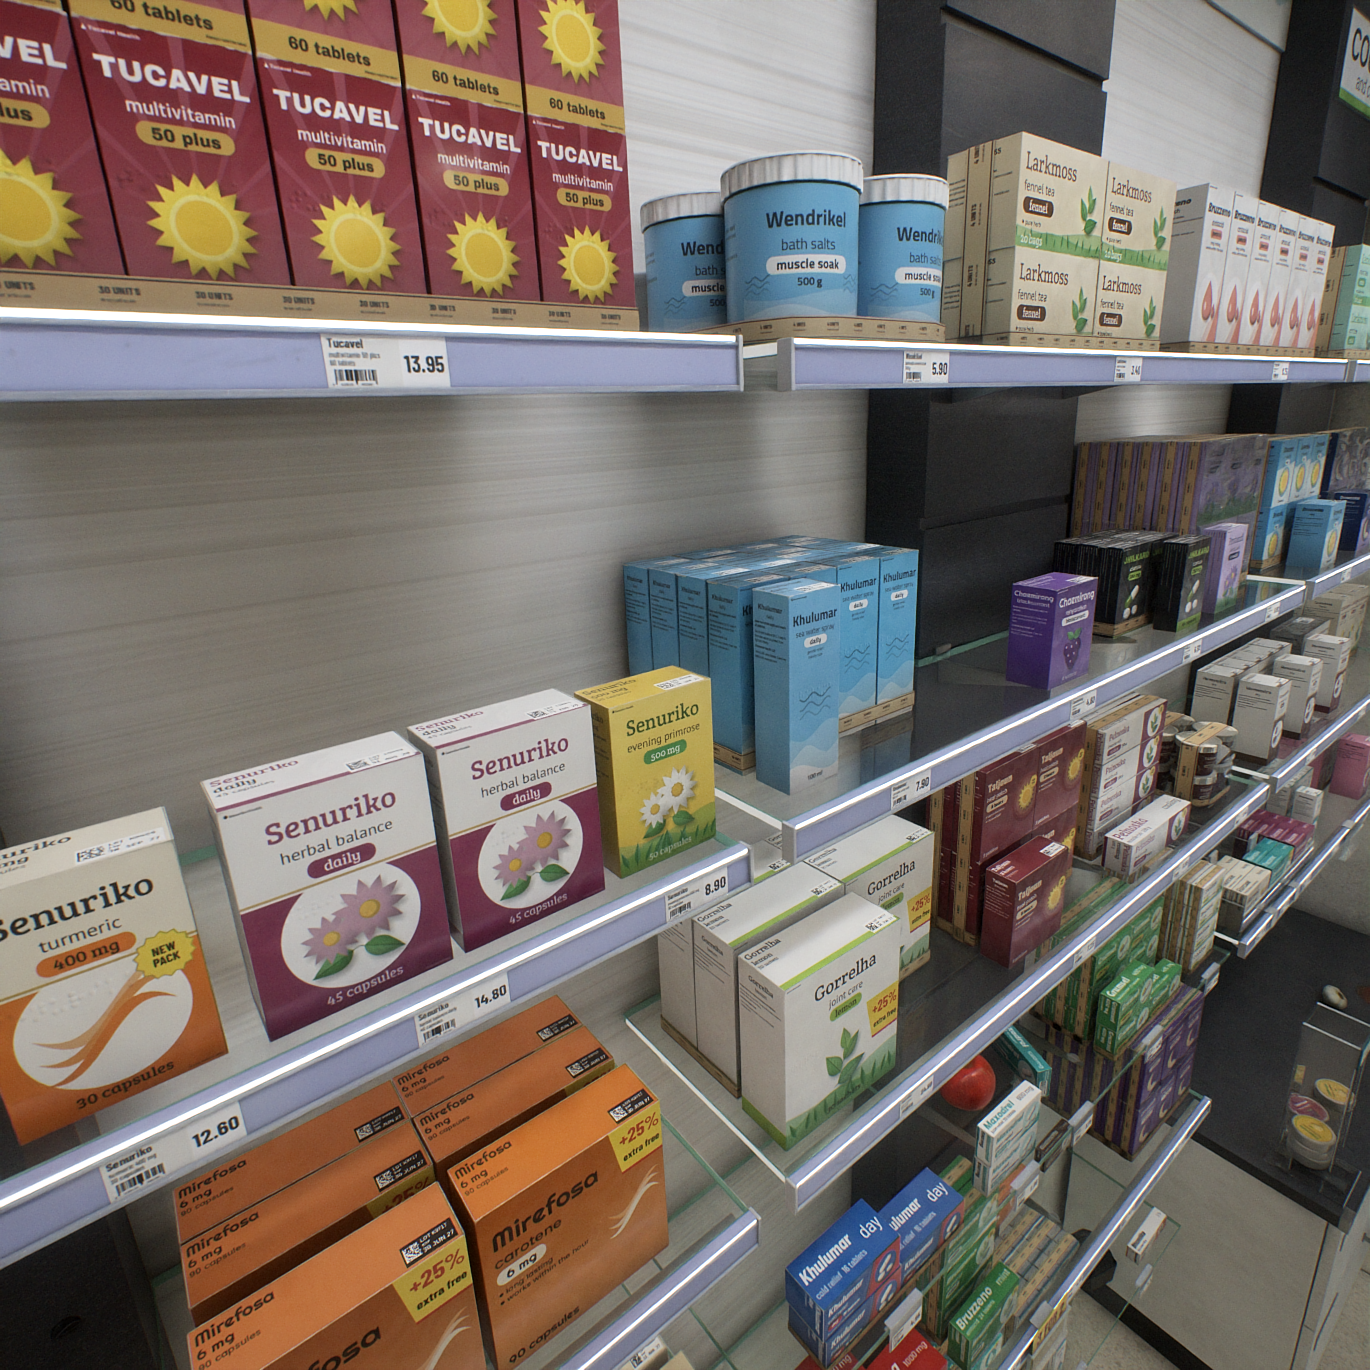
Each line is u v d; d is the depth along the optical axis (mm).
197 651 508
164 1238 569
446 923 400
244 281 306
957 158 620
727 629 577
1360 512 1337
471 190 352
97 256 278
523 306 376
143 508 475
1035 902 846
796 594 529
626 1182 531
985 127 758
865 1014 673
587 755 435
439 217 346
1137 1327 1666
